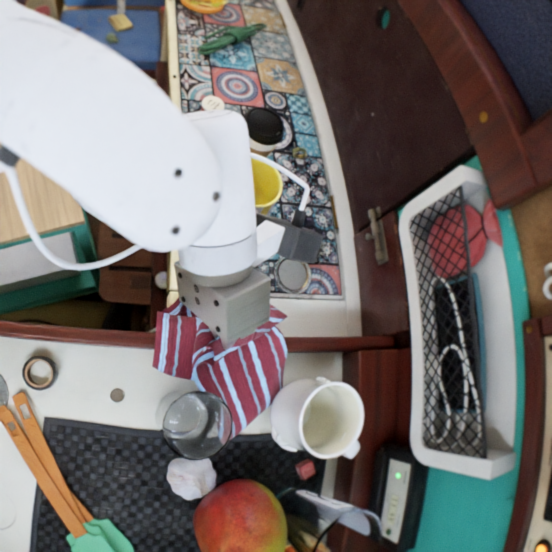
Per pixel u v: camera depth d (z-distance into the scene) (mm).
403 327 363
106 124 163
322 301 484
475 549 151
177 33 664
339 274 494
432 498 242
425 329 288
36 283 1218
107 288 812
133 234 199
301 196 536
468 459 186
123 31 1141
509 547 107
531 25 142
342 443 307
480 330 225
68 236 1176
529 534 97
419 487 259
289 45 644
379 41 380
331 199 532
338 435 326
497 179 208
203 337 394
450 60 245
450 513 206
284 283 496
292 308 485
